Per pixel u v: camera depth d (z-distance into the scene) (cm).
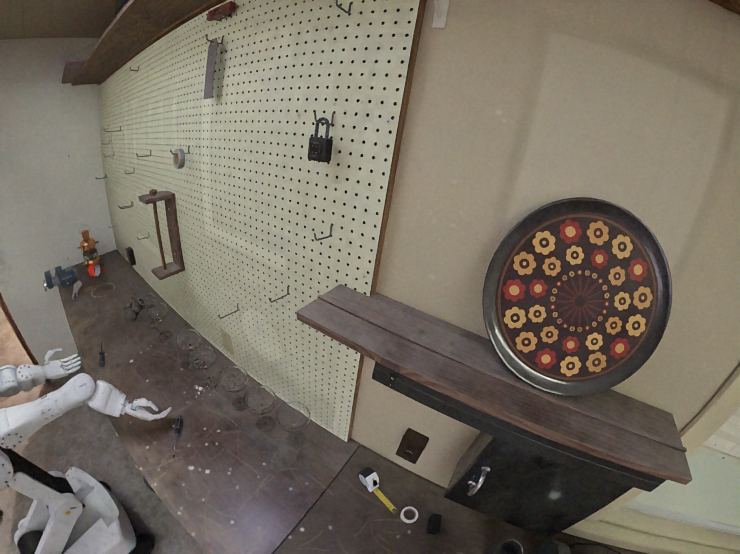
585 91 29.9
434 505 74.3
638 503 53.0
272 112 55.0
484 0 30.2
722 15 11.9
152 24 53.7
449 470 75.7
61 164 113.7
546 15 27.2
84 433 122.1
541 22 28.1
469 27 33.6
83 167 130.1
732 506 33.7
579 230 37.7
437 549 61.3
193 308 115.8
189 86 65.6
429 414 69.9
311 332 75.8
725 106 18.1
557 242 39.5
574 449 34.5
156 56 69.6
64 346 148.7
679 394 35.7
